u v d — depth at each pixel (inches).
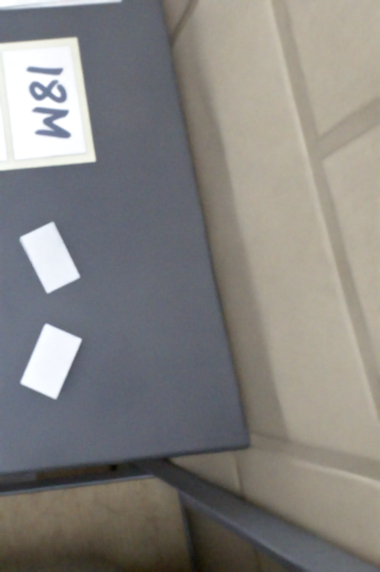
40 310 15.37
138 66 17.20
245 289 17.38
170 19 21.22
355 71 11.87
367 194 11.74
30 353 15.09
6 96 16.83
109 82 17.05
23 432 14.62
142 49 17.34
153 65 17.22
